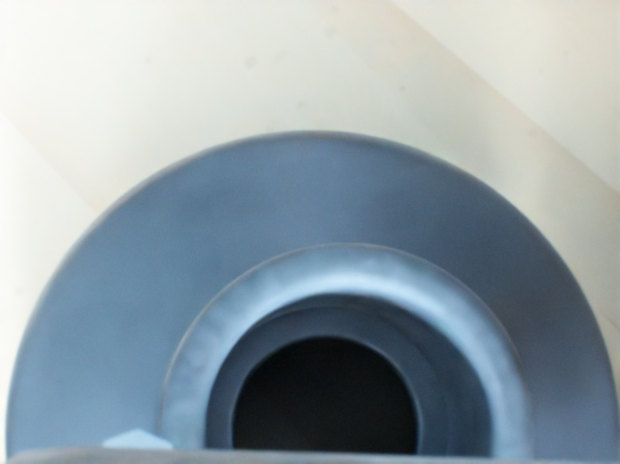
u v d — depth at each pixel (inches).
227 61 9.15
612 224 9.21
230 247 6.80
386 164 7.19
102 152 9.01
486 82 9.27
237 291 5.77
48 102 9.03
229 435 6.68
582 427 7.04
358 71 9.21
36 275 8.88
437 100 9.23
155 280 6.82
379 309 6.46
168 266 6.84
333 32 9.23
